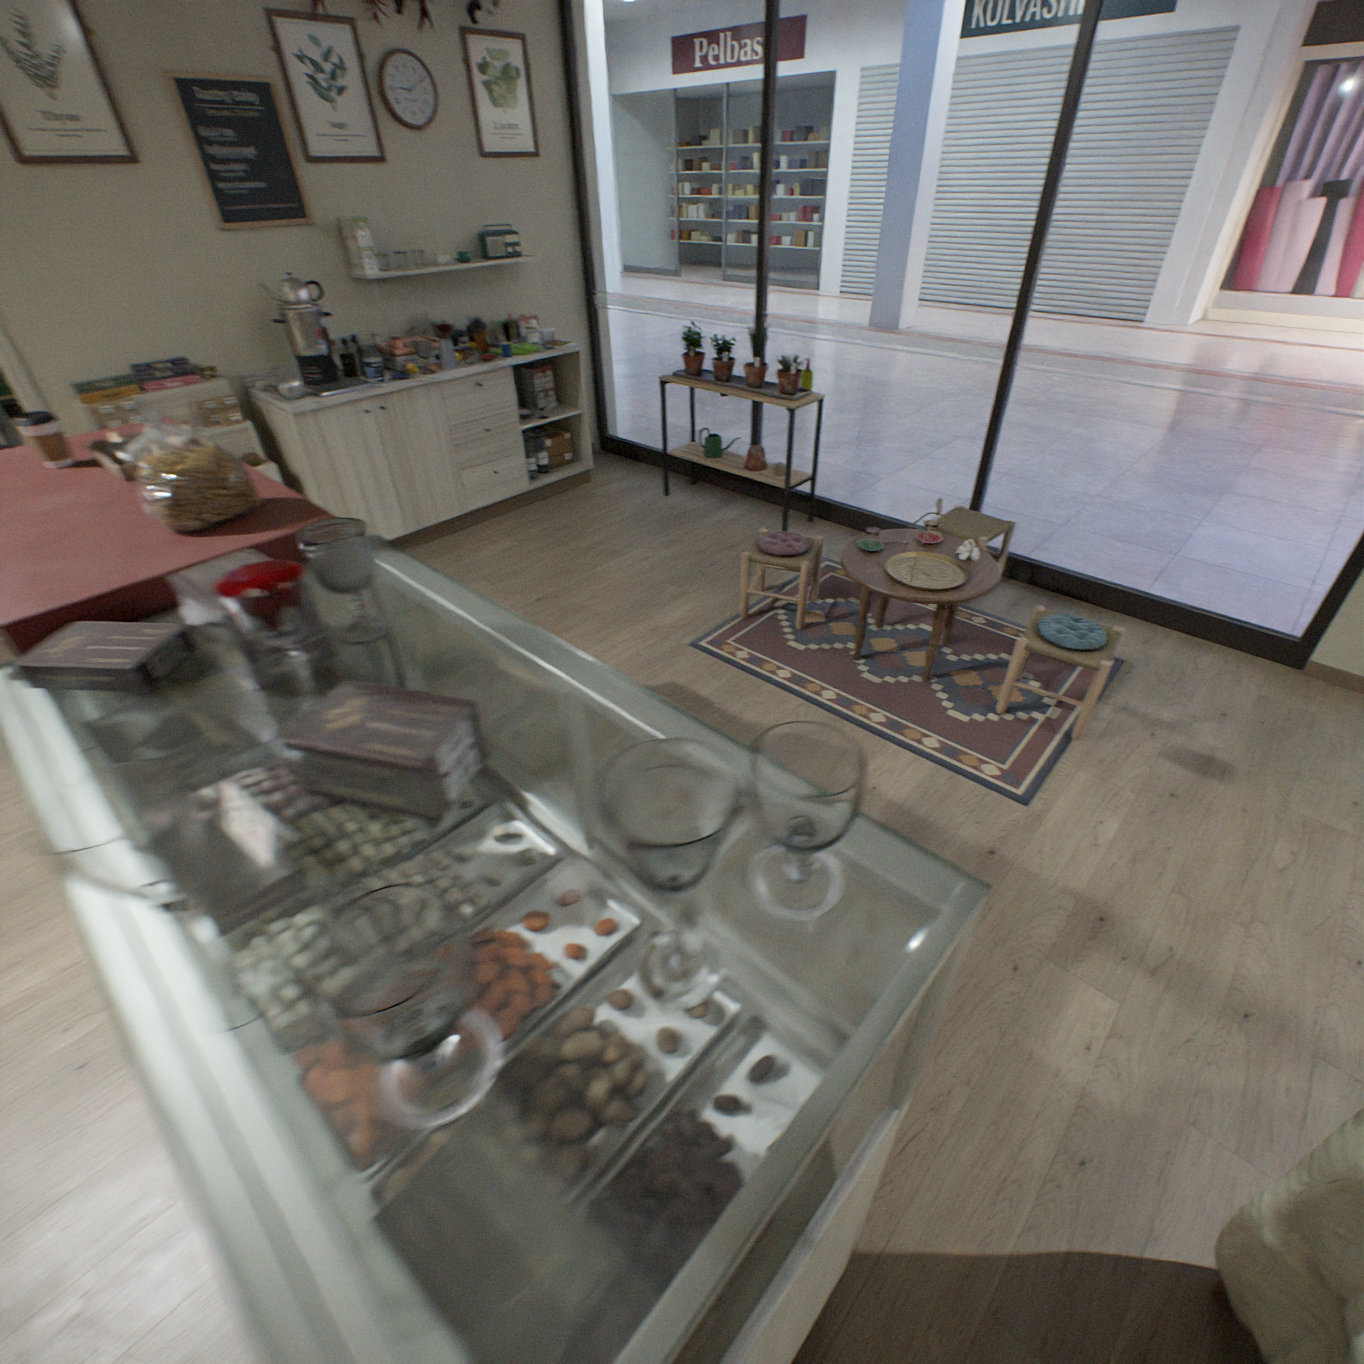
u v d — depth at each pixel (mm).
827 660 3070
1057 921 2002
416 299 4023
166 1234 1448
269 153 3280
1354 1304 959
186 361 3315
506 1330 509
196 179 3135
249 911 832
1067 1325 1309
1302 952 1910
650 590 3615
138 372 3200
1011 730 2671
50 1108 1649
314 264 3591
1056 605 3417
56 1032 1796
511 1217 564
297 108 3284
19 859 2257
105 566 1123
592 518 4374
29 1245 1437
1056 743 2606
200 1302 1359
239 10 3026
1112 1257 1388
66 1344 1314
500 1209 568
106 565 1125
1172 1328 1303
